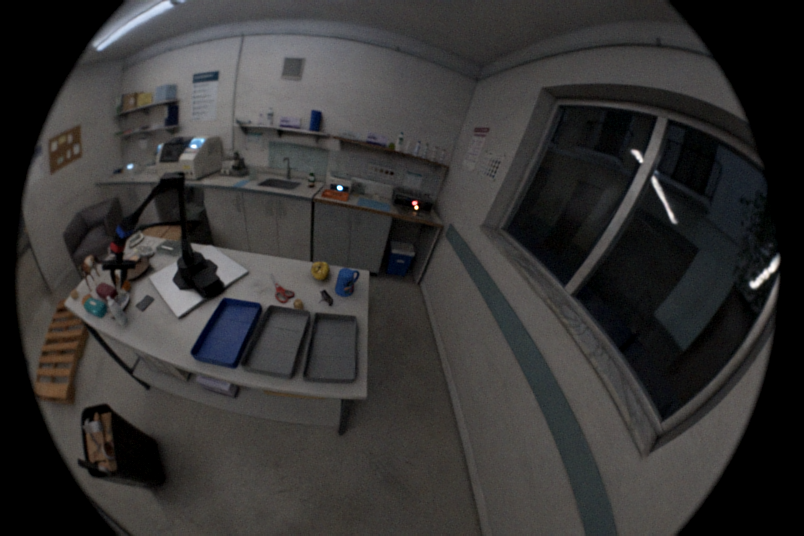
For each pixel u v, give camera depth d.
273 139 1.875
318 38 1.305
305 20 1.148
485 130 1.543
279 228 1.925
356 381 0.599
